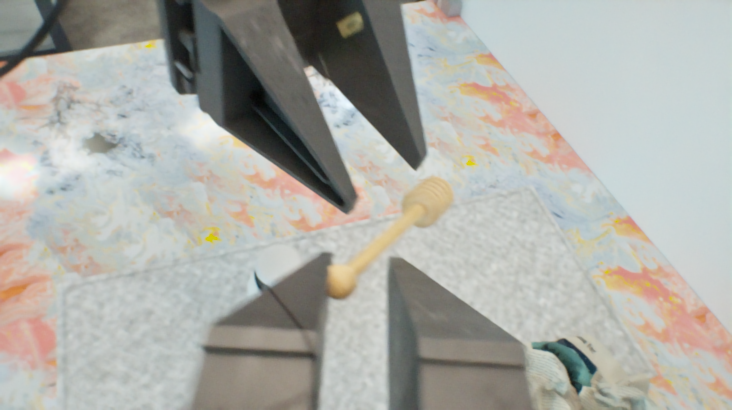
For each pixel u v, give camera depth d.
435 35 0.905
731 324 0.620
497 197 0.696
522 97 0.838
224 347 0.107
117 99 0.708
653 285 0.652
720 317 0.631
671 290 0.651
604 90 0.696
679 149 0.618
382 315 0.569
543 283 0.625
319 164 0.213
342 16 0.235
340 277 0.166
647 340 0.604
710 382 0.583
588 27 0.692
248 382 0.104
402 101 0.235
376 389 0.520
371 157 0.712
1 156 0.626
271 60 0.195
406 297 0.144
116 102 0.705
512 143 0.770
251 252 0.592
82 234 0.580
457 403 0.105
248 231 0.613
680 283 0.660
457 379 0.108
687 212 0.632
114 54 0.760
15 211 0.585
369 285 0.589
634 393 0.510
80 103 0.694
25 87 0.697
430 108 0.790
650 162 0.661
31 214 0.585
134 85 0.728
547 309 0.604
